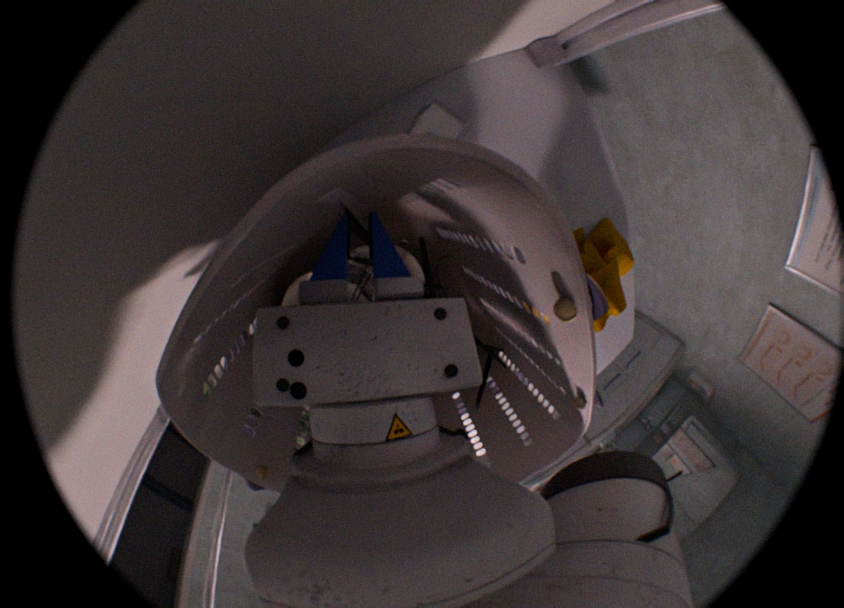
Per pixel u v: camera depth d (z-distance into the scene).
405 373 0.095
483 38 0.111
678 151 0.386
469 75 0.179
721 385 0.518
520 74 0.182
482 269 0.175
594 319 0.087
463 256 0.197
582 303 0.078
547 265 0.085
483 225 0.113
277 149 0.122
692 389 0.815
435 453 0.078
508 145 0.228
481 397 0.265
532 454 0.196
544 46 0.136
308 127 0.128
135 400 0.107
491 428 0.248
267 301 0.196
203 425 0.083
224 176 0.092
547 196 0.055
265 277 0.163
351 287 0.202
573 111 0.213
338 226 0.135
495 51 0.152
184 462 1.115
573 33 0.104
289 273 0.228
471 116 0.205
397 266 0.129
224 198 0.113
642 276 1.045
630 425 1.082
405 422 0.079
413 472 0.061
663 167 0.508
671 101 0.265
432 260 0.268
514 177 0.051
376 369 0.093
